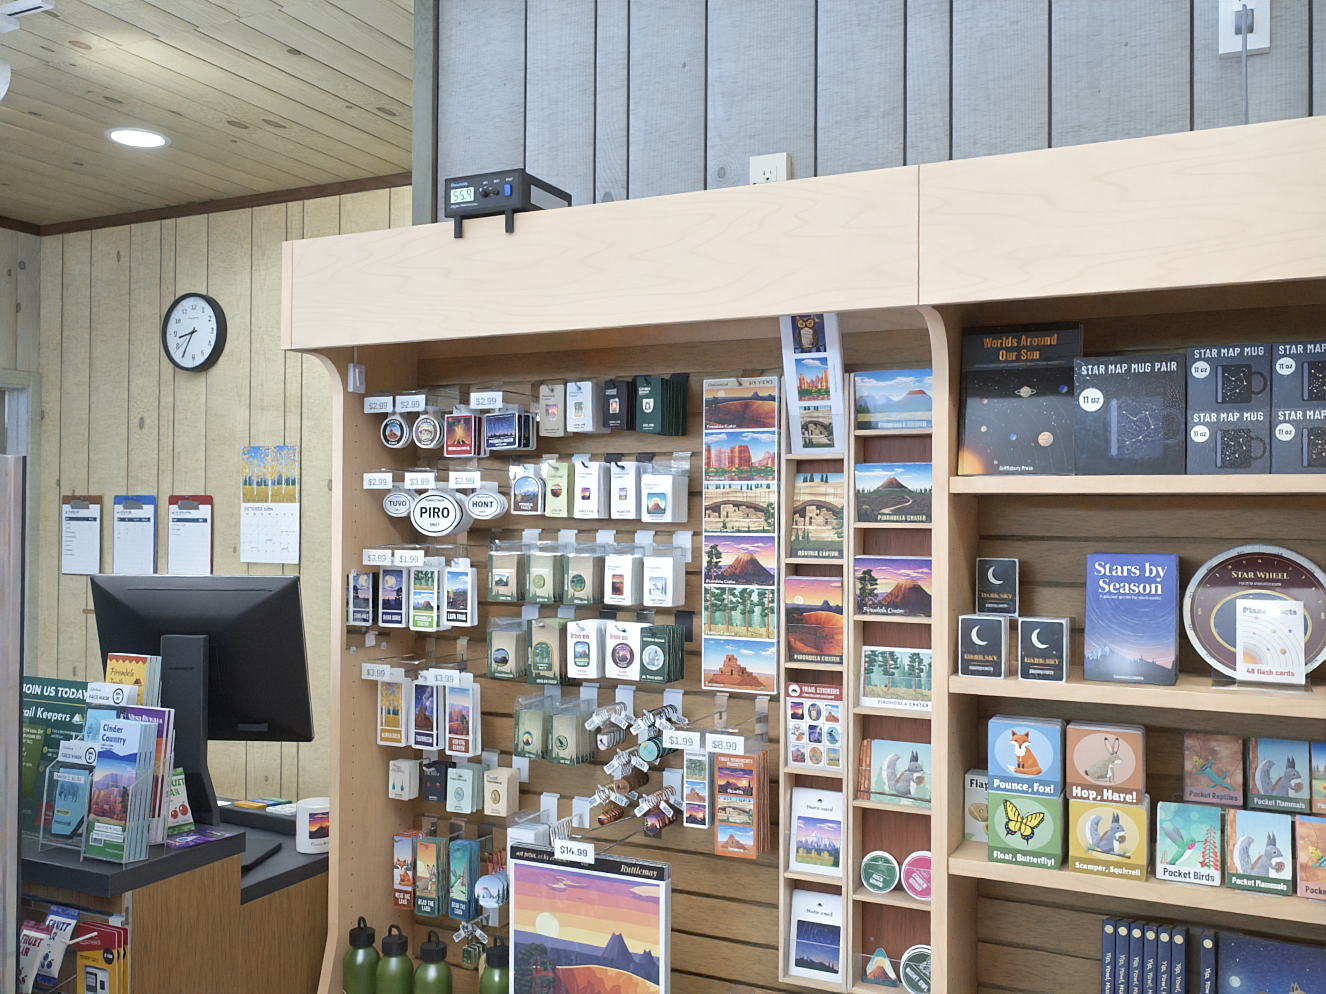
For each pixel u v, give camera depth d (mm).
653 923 2013
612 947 2045
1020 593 2024
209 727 2353
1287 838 1675
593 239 1956
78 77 3266
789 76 2257
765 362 2230
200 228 4592
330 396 4301
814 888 2134
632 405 2263
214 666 2293
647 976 2016
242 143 3844
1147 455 1726
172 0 2766
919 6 2151
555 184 2477
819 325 2044
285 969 2298
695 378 2292
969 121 2109
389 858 2494
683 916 2286
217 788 4511
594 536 2383
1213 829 1717
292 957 2315
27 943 1913
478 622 2500
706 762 2141
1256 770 1826
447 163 2596
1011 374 1875
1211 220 1556
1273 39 1902
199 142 3836
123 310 4768
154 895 2018
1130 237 1598
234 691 2310
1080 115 2028
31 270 4948
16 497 1629
